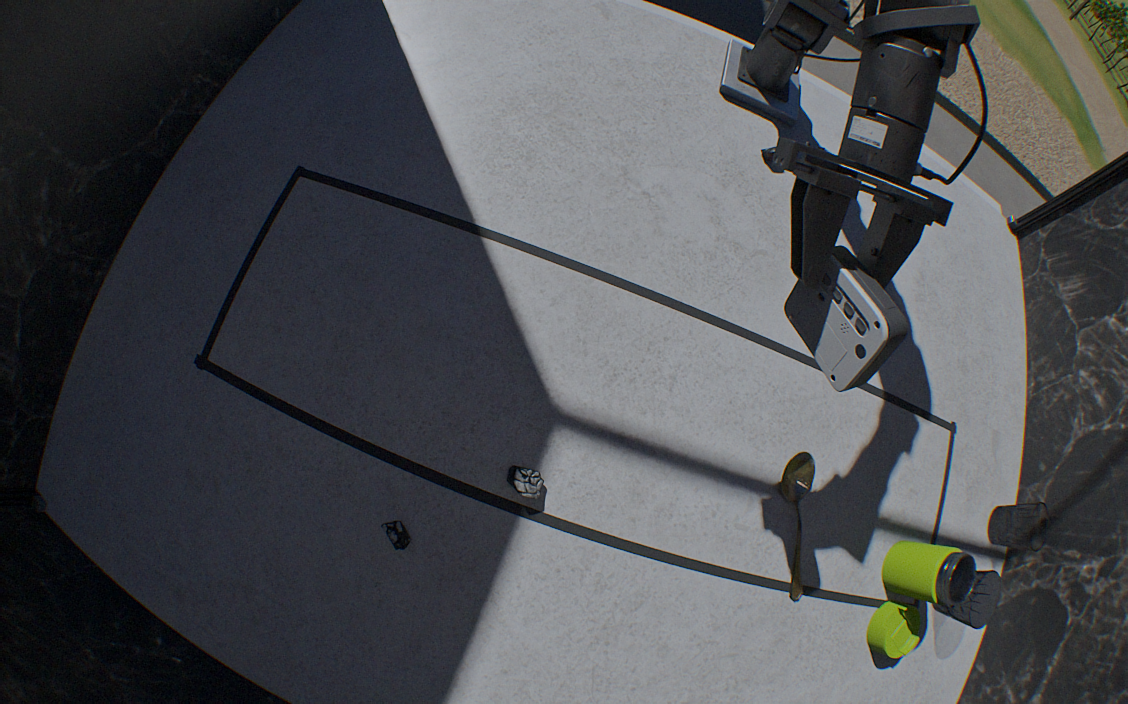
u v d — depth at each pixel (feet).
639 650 1.340
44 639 0.664
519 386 1.553
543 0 2.069
